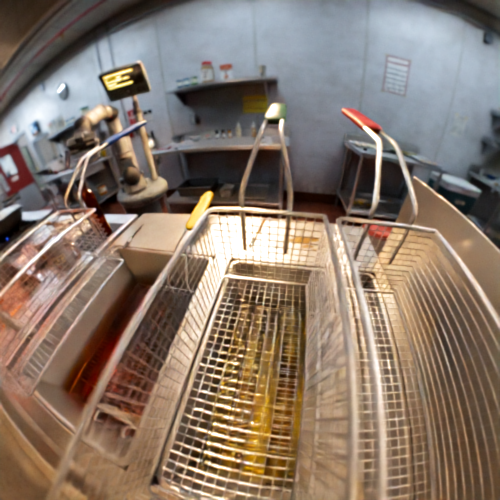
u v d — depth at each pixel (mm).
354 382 81
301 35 1239
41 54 1125
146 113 2083
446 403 135
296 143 2087
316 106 1738
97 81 1751
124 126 2240
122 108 2021
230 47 1441
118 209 2857
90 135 512
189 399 228
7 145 2380
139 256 511
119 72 626
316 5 976
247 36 1335
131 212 1172
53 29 825
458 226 176
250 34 1315
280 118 254
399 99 1402
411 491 90
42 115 2098
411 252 289
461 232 171
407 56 1060
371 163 2001
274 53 1428
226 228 548
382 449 52
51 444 128
